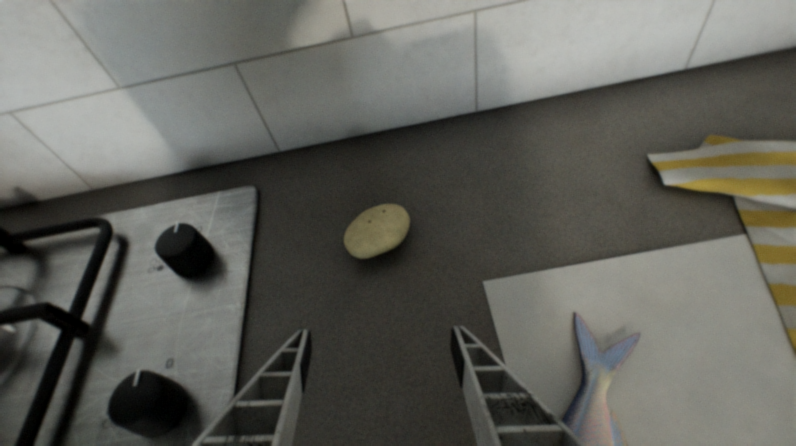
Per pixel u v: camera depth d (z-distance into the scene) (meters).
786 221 0.295
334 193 0.384
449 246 0.330
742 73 0.391
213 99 0.375
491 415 0.155
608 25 0.362
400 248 0.336
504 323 0.285
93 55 0.333
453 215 0.347
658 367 0.253
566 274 0.299
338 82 0.375
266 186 0.404
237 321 0.313
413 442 0.251
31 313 0.297
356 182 0.388
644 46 0.381
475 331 0.286
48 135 0.385
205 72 0.354
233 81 0.364
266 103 0.384
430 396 0.265
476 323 0.289
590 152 0.364
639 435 0.234
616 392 0.249
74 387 0.302
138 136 0.396
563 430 0.139
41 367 0.316
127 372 0.302
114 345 0.318
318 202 0.380
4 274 0.381
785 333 0.253
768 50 0.399
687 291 0.278
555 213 0.332
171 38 0.330
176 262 0.330
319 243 0.352
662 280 0.285
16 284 0.371
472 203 0.351
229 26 0.327
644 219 0.316
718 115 0.366
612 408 0.244
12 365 0.320
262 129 0.406
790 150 0.321
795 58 0.392
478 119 0.412
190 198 0.402
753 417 0.231
